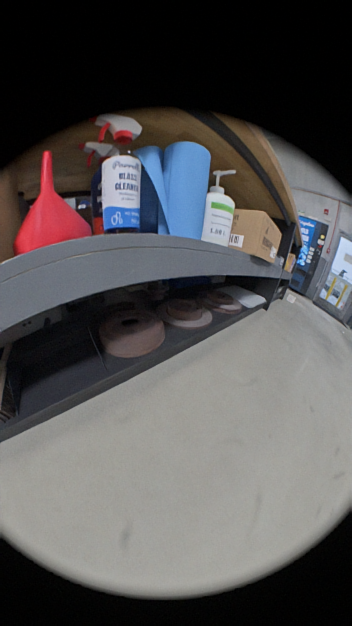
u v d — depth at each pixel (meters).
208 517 0.162
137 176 0.122
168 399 0.384
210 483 0.220
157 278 0.222
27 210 0.198
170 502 0.192
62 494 0.167
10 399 0.224
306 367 0.489
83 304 0.661
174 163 0.126
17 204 0.091
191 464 0.256
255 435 0.296
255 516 0.141
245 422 0.328
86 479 0.209
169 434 0.310
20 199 0.149
